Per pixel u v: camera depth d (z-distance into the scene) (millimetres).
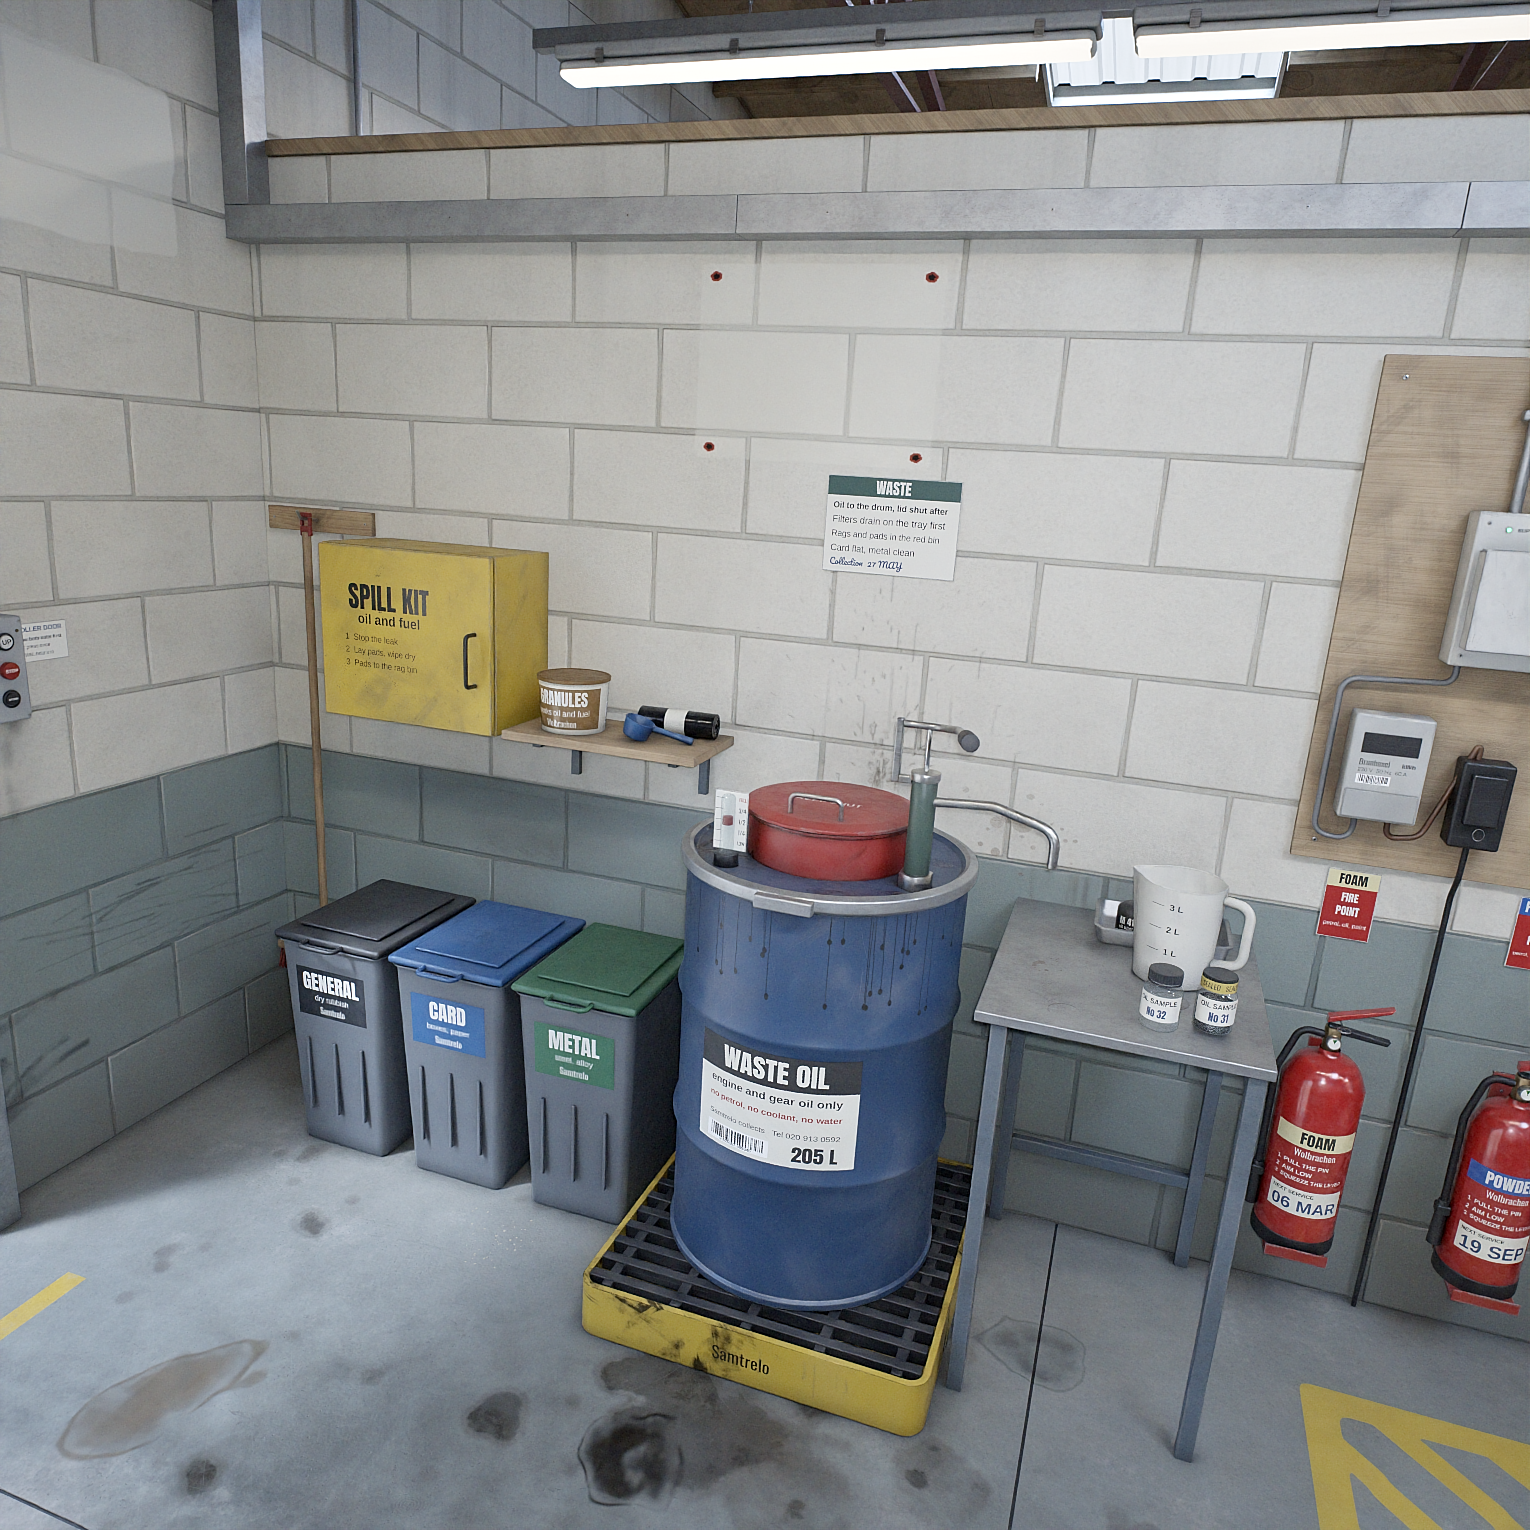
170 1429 1992
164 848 2838
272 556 3014
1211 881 2155
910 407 2375
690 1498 1923
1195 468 2221
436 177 2608
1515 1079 2183
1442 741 2170
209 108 2650
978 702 2472
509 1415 2067
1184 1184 2534
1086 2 2690
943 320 2312
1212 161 2091
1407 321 2048
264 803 3143
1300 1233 2312
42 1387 2063
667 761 2479
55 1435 1966
